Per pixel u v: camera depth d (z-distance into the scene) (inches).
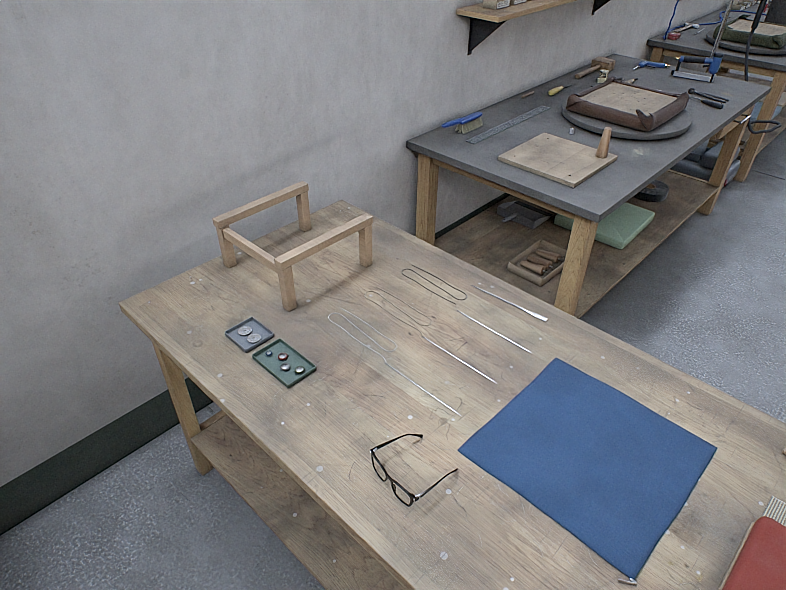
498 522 42.79
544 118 108.74
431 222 109.30
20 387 67.76
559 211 86.89
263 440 48.65
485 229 121.39
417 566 40.11
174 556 72.53
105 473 82.18
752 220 140.50
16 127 55.84
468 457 47.26
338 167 90.64
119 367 76.78
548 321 61.30
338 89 83.65
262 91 74.39
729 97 118.83
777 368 99.83
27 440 71.47
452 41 97.52
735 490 45.06
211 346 57.90
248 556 72.59
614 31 139.83
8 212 58.61
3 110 54.44
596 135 102.25
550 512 43.20
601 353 57.40
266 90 74.77
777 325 109.01
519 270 107.00
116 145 63.67
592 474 46.08
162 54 63.02
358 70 84.88
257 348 57.70
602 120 103.83
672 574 39.76
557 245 116.56
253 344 58.03
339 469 46.40
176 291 65.14
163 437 87.30
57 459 75.93
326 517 67.60
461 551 40.99
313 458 47.23
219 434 77.18
